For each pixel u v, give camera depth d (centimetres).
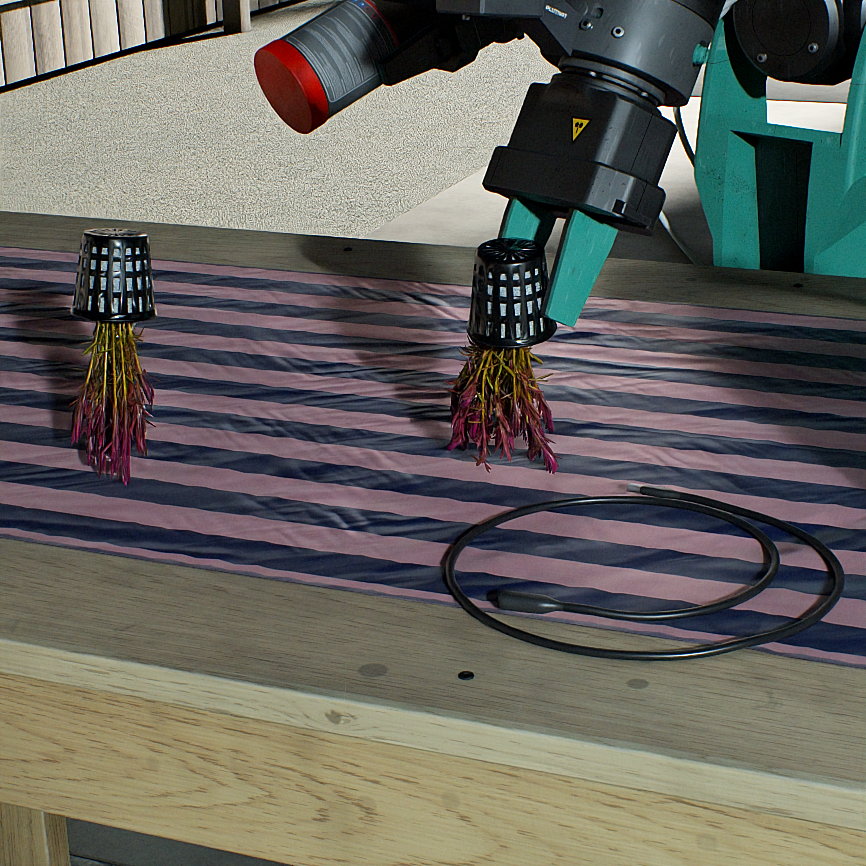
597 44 103.9
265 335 138.4
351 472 112.5
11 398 126.8
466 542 101.6
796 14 155.8
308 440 117.7
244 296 148.2
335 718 86.8
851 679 86.8
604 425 118.7
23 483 112.3
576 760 82.6
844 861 81.4
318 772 90.8
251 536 104.0
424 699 86.2
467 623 93.3
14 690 96.6
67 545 103.5
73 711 95.5
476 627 92.9
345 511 106.9
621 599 95.2
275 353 134.4
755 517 103.8
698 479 109.9
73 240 166.5
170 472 113.2
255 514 106.9
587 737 82.5
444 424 119.7
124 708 94.1
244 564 100.5
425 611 94.7
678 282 148.7
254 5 882.5
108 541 103.9
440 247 160.7
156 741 94.0
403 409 122.6
